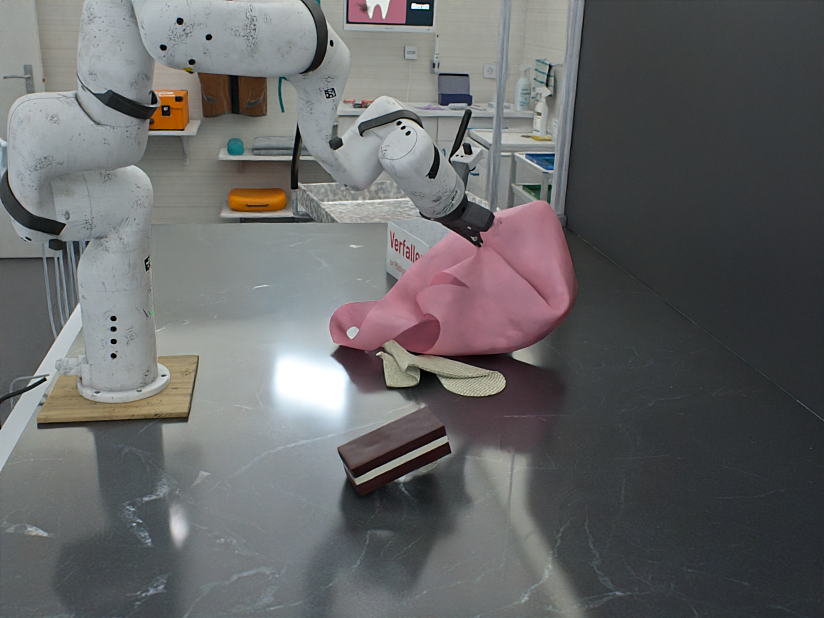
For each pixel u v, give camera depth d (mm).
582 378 1278
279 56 915
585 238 2043
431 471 1008
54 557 831
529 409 1173
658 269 1661
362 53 4862
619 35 1820
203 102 4695
